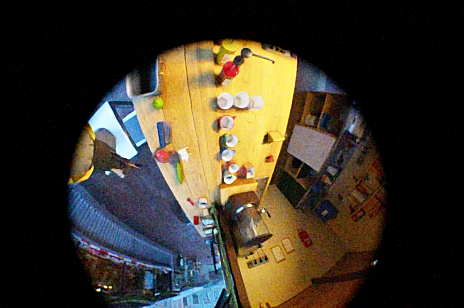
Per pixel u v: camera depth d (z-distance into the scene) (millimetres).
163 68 179
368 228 682
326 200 1426
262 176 899
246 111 461
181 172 617
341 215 1195
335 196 1287
